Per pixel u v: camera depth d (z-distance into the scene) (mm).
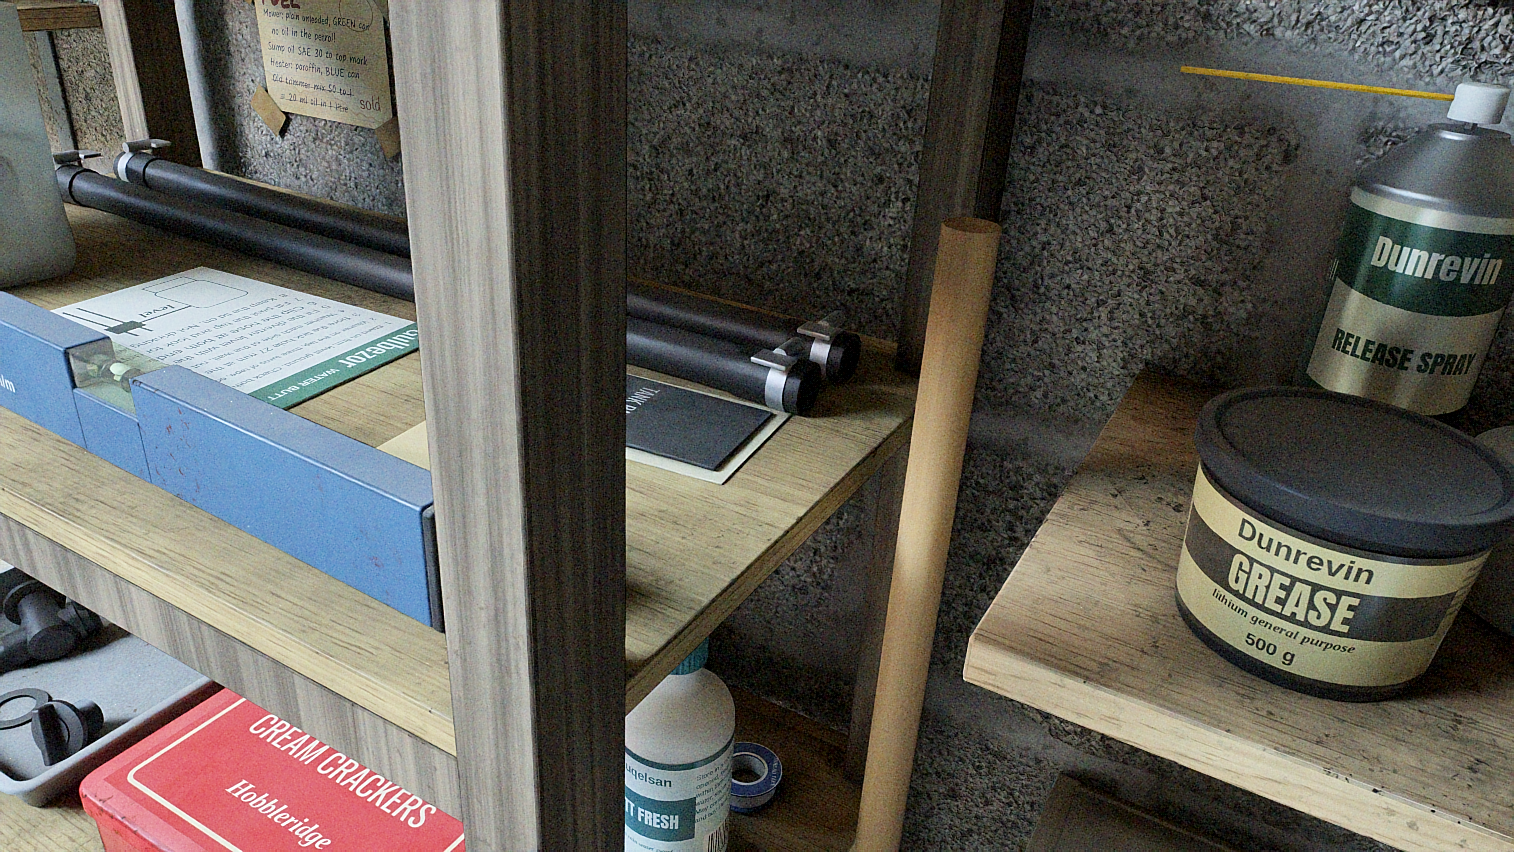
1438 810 309
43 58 1036
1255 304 564
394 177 859
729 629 855
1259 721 339
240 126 933
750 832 701
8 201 658
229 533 419
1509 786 319
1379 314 419
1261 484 331
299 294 658
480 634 302
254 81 902
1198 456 508
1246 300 567
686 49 683
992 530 697
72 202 801
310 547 396
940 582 488
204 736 672
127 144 843
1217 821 694
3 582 861
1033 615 384
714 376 556
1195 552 372
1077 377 631
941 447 450
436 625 368
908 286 585
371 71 824
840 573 774
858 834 567
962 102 533
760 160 685
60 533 427
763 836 699
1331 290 439
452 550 294
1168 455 507
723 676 878
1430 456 354
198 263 704
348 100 849
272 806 625
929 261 573
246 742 670
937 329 431
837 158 658
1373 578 324
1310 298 549
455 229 248
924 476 458
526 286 248
